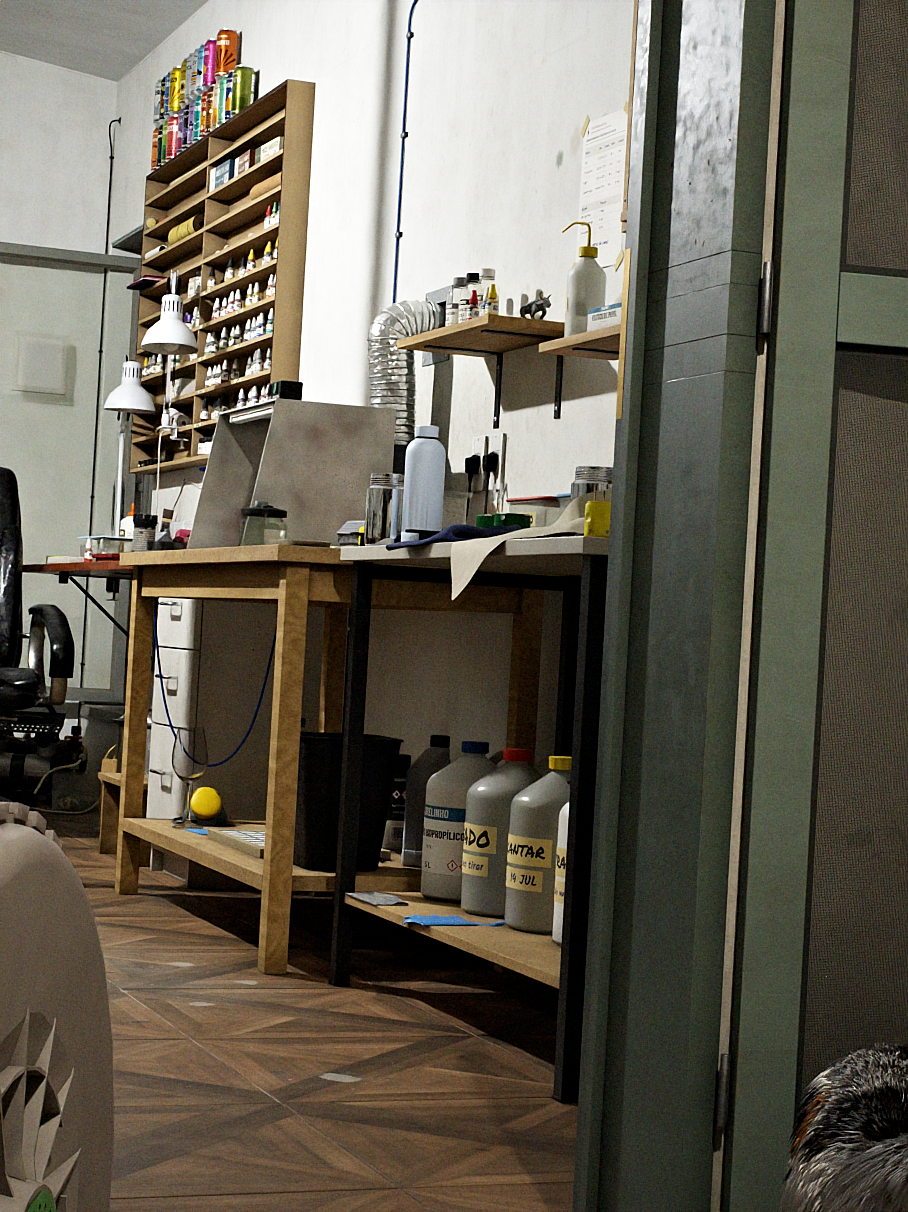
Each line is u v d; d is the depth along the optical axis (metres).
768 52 2.305
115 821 6.336
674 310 2.403
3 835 1.310
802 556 2.276
